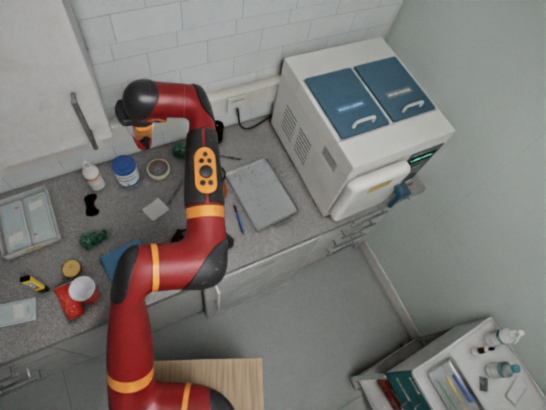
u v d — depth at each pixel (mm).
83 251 1330
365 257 2453
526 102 1159
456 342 1434
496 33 1174
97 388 1895
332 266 2396
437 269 1836
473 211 1508
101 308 1249
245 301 2114
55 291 1196
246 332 2135
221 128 1545
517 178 1276
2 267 1262
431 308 1982
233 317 2164
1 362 1128
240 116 1661
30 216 1345
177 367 1245
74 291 1187
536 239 1280
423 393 1334
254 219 1481
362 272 2405
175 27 1118
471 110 1362
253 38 1297
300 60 1374
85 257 1321
